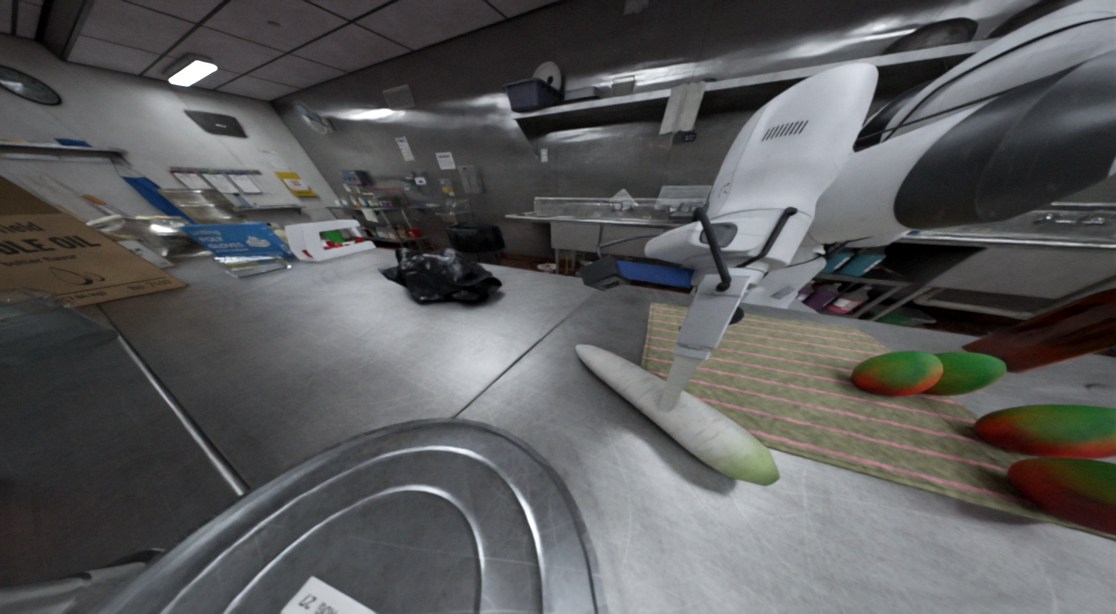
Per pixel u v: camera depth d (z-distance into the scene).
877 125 0.326
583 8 1.624
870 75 0.147
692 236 0.171
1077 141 0.113
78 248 0.548
